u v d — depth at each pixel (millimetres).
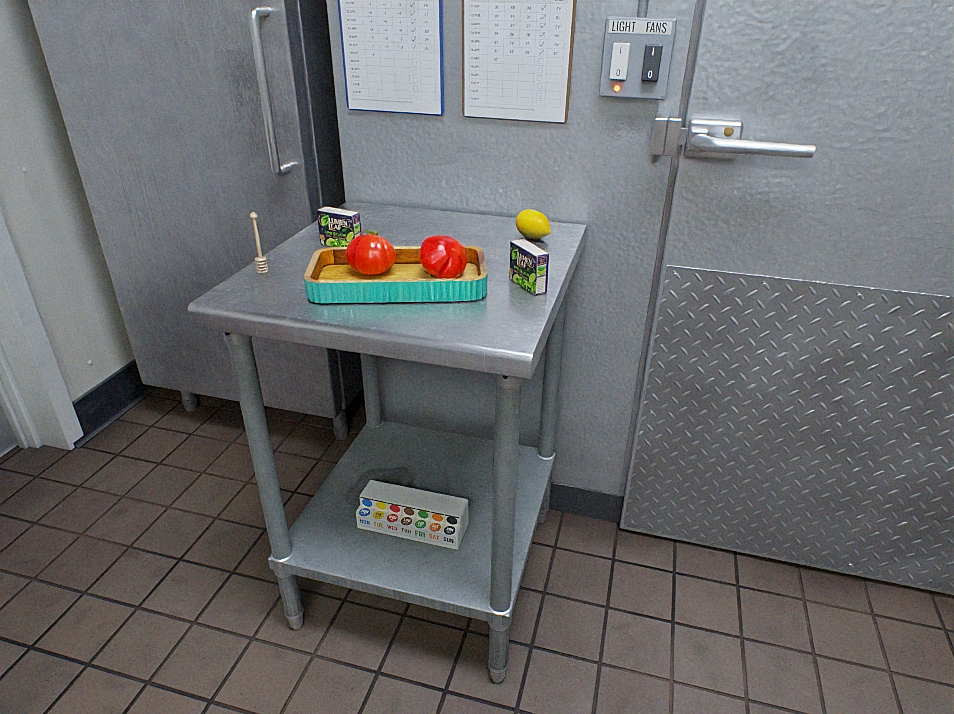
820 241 1297
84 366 2108
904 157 1188
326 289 1063
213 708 1364
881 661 1478
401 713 1360
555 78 1313
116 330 2216
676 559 1730
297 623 1514
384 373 1812
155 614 1562
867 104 1164
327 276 1155
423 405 1831
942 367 1352
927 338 1331
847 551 1636
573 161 1393
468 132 1422
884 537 1588
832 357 1403
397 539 1459
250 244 1744
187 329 1956
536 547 1760
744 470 1601
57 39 1599
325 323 1021
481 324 1024
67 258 1987
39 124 1835
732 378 1490
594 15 1248
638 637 1524
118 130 1680
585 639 1518
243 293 1111
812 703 1390
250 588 1631
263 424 1230
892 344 1356
